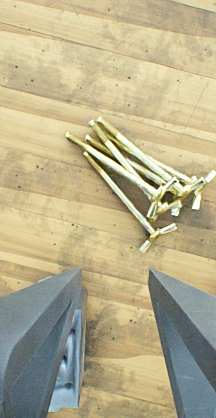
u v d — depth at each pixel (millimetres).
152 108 241
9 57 239
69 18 234
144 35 234
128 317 262
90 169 248
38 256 257
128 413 273
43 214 253
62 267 258
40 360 106
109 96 240
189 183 236
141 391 270
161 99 240
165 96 239
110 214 252
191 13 232
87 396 272
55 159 247
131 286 259
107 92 240
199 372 102
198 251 254
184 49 235
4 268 259
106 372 268
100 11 233
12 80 241
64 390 228
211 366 71
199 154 244
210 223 251
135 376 268
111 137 238
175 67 237
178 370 103
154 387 269
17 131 245
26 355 78
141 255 255
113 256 256
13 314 86
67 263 258
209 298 101
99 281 259
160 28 234
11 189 251
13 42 237
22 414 92
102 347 266
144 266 256
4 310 88
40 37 236
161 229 243
